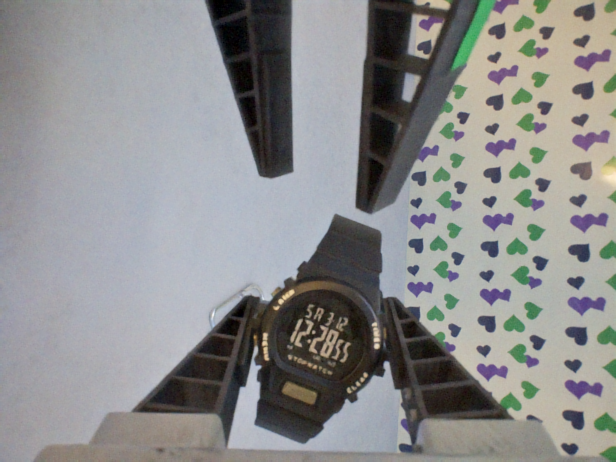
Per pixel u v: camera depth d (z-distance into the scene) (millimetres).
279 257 408
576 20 642
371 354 110
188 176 303
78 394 235
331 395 111
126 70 256
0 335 200
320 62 469
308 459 63
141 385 272
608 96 614
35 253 213
